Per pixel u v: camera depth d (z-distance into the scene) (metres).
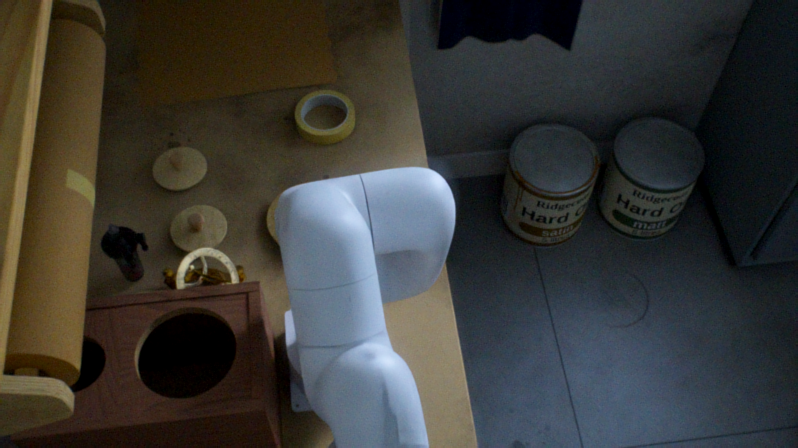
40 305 0.856
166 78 1.522
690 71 2.144
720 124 2.188
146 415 0.981
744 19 2.016
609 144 2.330
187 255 1.220
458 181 2.361
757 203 2.038
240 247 1.339
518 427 1.986
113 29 1.586
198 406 0.988
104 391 0.997
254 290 1.071
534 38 1.976
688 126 2.330
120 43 1.568
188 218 1.319
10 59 0.649
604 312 2.153
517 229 2.227
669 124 2.181
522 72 2.065
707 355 2.095
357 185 0.819
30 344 0.831
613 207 2.220
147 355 1.174
